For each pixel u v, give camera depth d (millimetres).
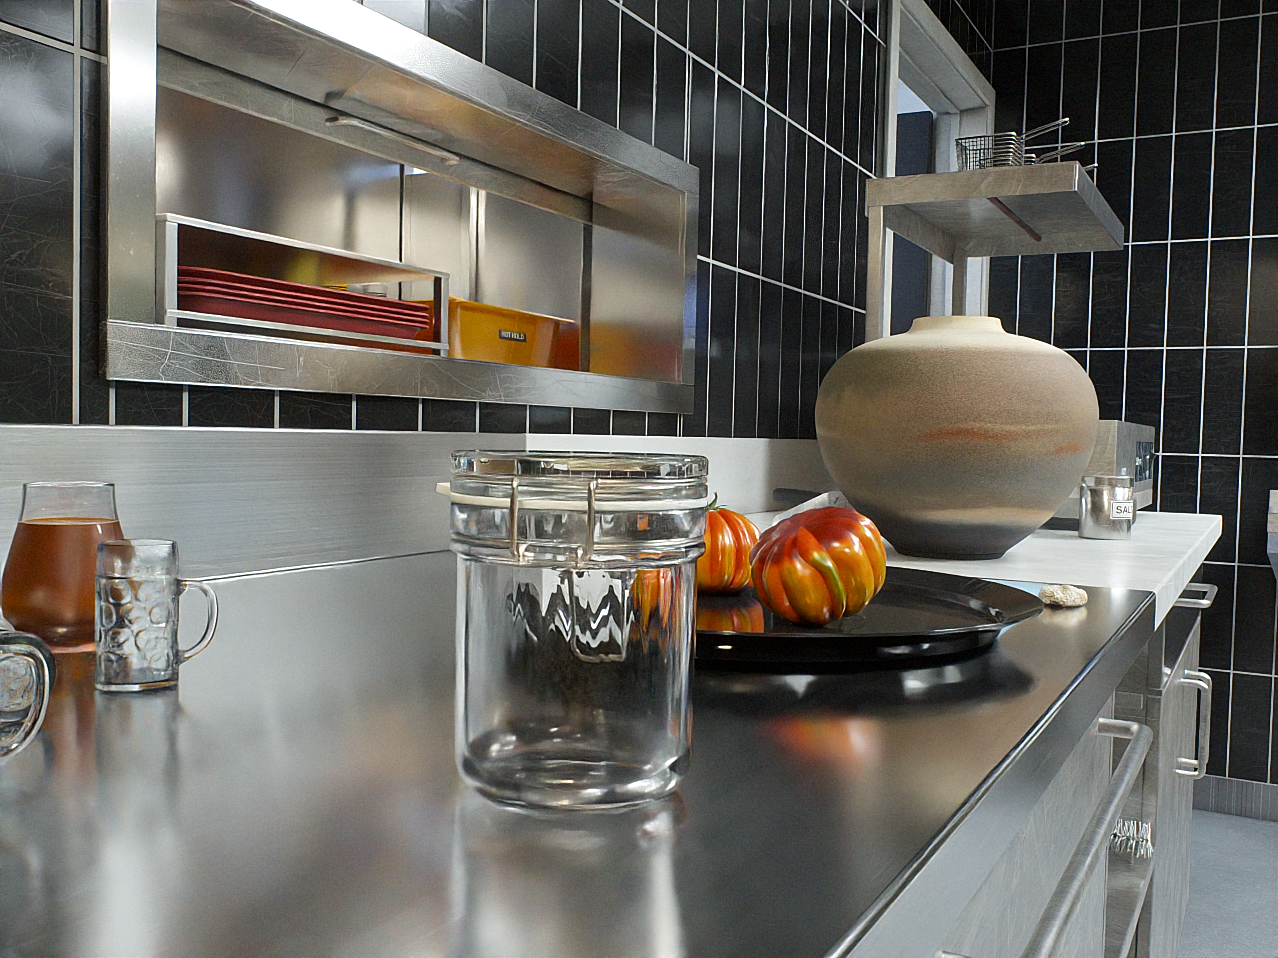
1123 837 1509
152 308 942
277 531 1056
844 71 2398
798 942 305
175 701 555
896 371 1236
